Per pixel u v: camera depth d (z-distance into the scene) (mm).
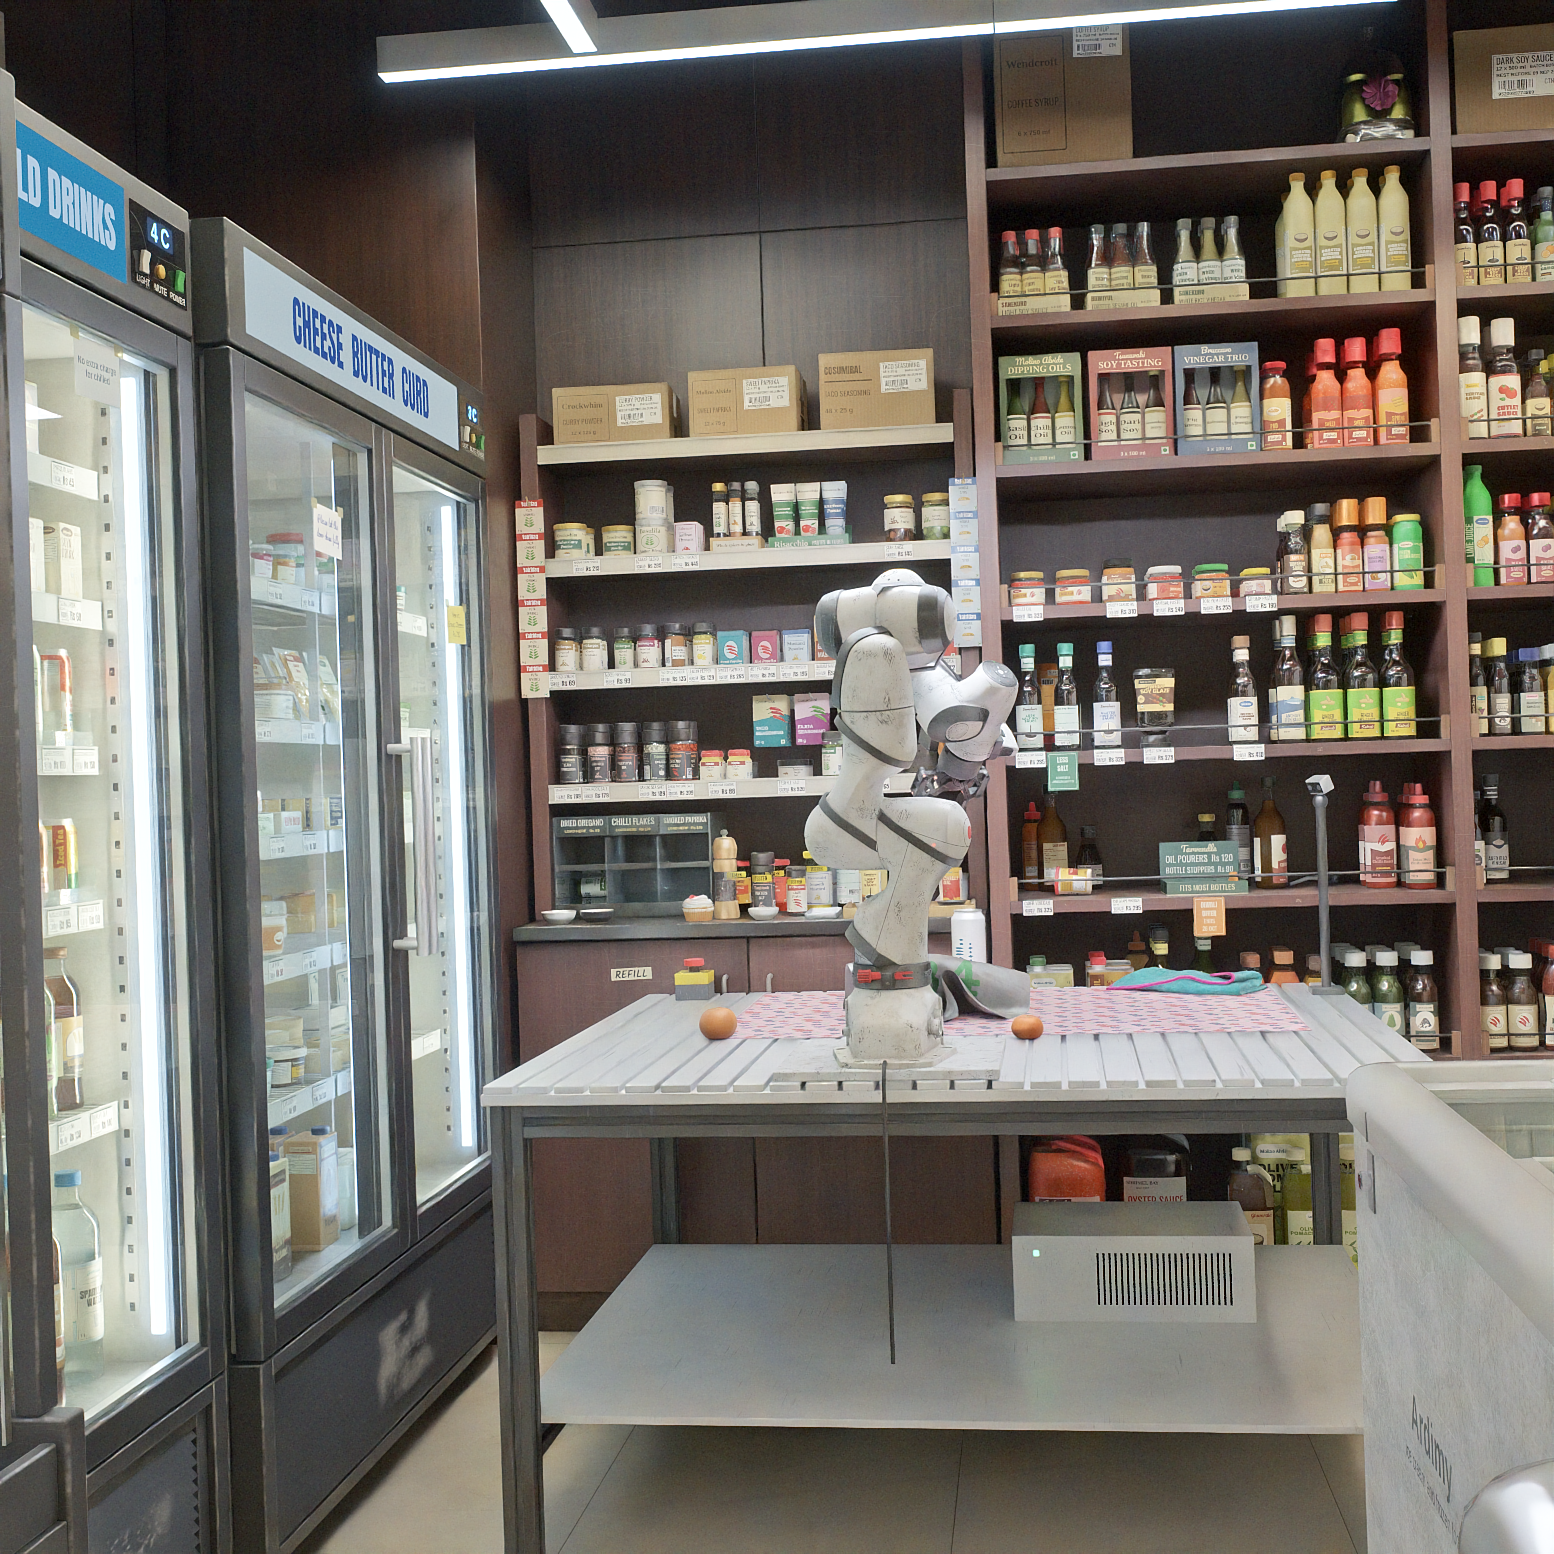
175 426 2645
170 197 4145
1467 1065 2045
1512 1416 1395
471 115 4059
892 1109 2752
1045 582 4353
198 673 2677
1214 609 3909
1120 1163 4150
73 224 2361
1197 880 4086
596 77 4494
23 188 2245
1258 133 4291
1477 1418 1510
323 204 4101
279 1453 2803
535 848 4253
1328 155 3881
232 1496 2725
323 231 4101
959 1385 2950
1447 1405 1623
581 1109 2815
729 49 3693
